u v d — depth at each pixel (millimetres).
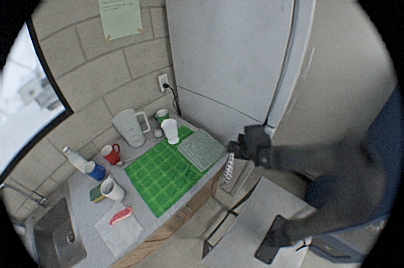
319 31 454
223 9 316
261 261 250
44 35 152
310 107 864
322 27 417
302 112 954
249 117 561
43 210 309
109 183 448
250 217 375
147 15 455
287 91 361
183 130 752
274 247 271
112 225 370
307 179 1240
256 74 413
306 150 169
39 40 145
